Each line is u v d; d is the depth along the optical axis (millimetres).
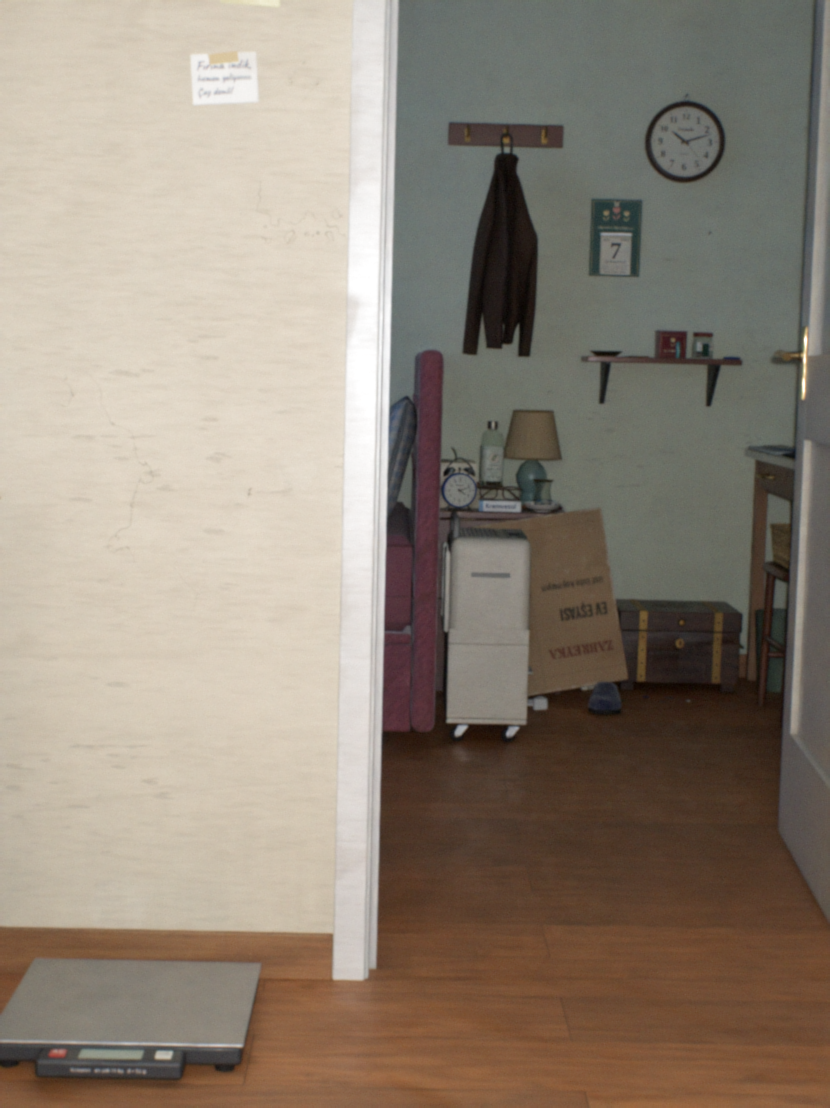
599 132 5816
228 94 2830
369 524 2891
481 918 3322
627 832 3963
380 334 2872
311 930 2972
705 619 5659
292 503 2899
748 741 4967
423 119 5806
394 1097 2504
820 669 3577
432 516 4679
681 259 5861
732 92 5807
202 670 2925
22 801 2945
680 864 3717
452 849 3789
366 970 2981
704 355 5741
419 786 4344
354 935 2962
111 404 2879
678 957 3130
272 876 2962
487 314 5753
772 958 3137
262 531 2903
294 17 2819
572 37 5784
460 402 5902
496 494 5584
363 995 2904
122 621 2916
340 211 2851
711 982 3006
